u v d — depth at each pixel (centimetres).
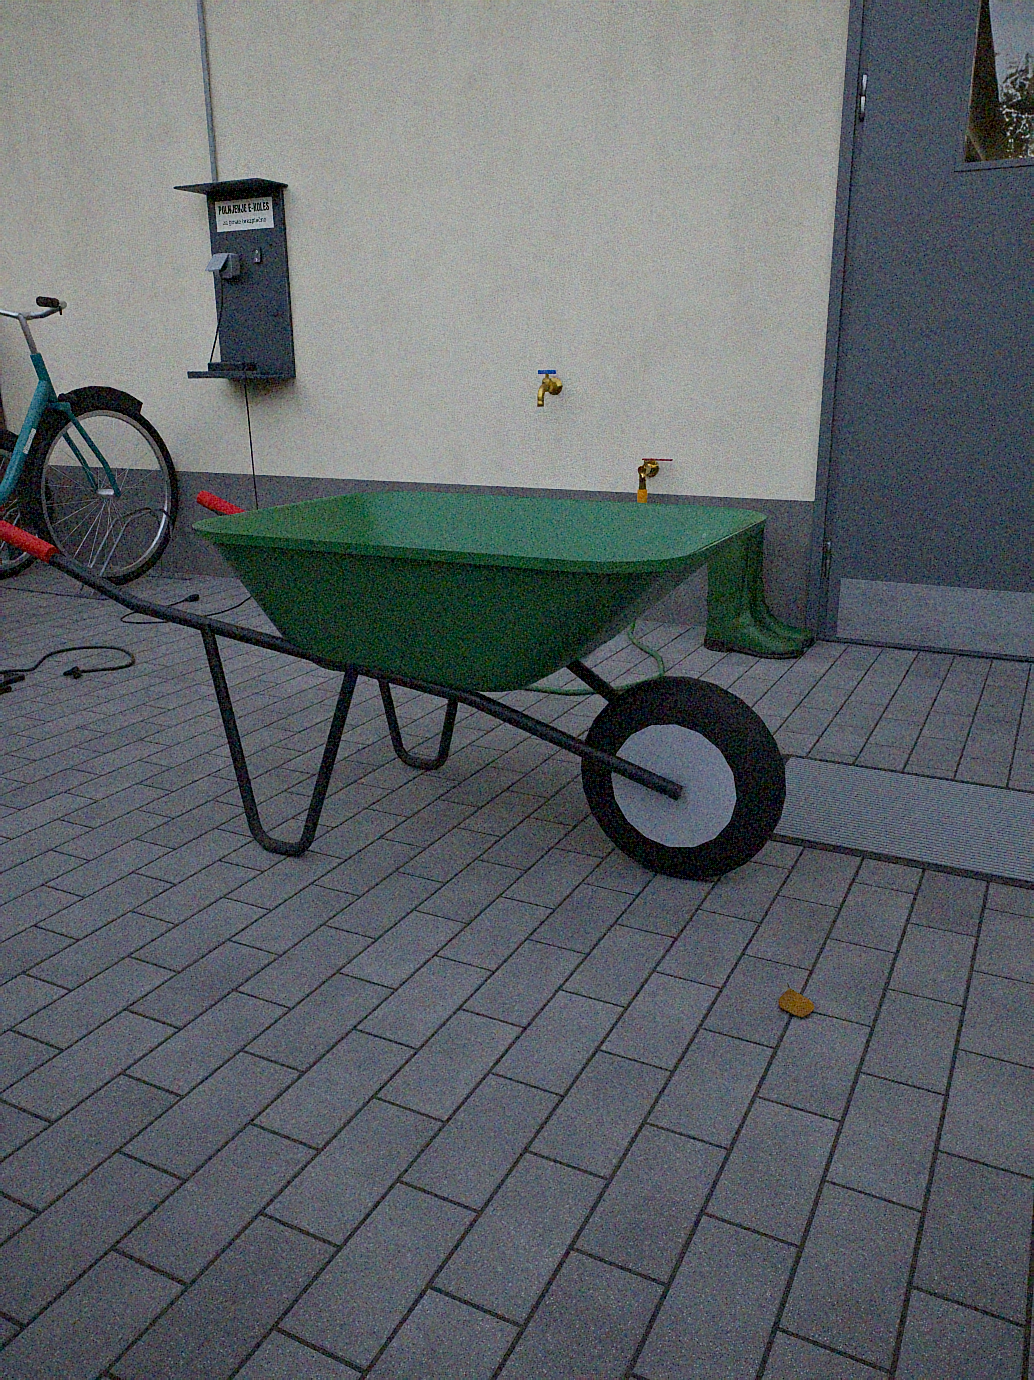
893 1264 101.0
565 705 267.3
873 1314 95.8
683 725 167.0
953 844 187.3
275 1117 121.6
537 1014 140.6
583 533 198.9
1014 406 285.3
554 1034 136.2
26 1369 91.2
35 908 169.1
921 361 292.7
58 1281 100.0
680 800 170.4
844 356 302.8
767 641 307.8
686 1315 95.8
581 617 148.9
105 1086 127.1
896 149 282.0
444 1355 92.2
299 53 356.7
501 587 148.8
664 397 331.1
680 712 166.6
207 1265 101.8
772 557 329.0
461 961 153.2
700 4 297.1
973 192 276.6
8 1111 123.0
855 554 314.4
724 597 310.3
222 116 376.7
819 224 298.1
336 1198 109.7
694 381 325.6
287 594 169.3
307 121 362.0
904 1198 109.0
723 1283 99.1
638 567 138.5
